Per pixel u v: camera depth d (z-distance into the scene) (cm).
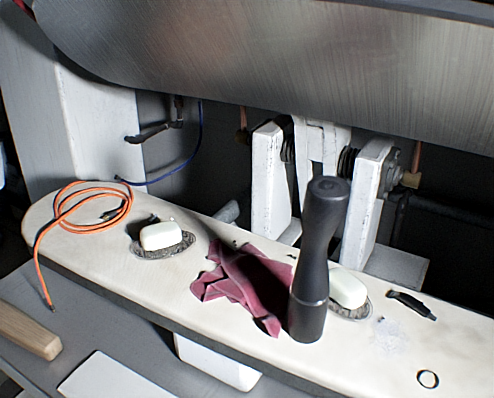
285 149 104.4
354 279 69.6
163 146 187.1
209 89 83.5
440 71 51.8
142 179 165.5
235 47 67.0
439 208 124.6
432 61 51.0
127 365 83.1
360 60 57.2
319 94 69.2
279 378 65.3
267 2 54.5
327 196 46.8
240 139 112.2
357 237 100.3
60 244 85.3
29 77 125.0
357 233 99.7
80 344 87.2
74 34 84.6
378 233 151.2
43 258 87.0
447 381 57.2
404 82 57.1
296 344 64.3
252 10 57.2
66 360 83.4
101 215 94.3
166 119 178.5
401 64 54.2
